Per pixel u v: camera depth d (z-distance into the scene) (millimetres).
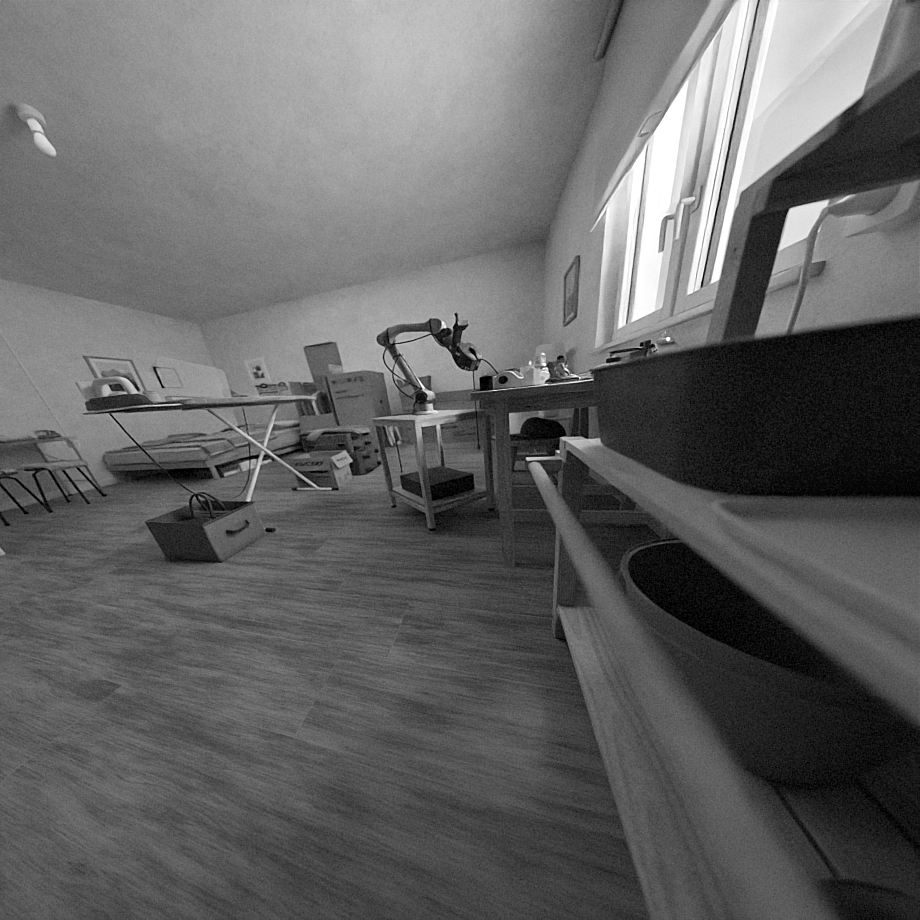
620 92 1087
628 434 319
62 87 1163
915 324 144
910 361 151
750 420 187
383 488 1959
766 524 165
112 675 693
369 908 337
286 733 529
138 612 919
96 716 598
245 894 356
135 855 398
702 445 215
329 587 944
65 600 1027
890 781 319
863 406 165
